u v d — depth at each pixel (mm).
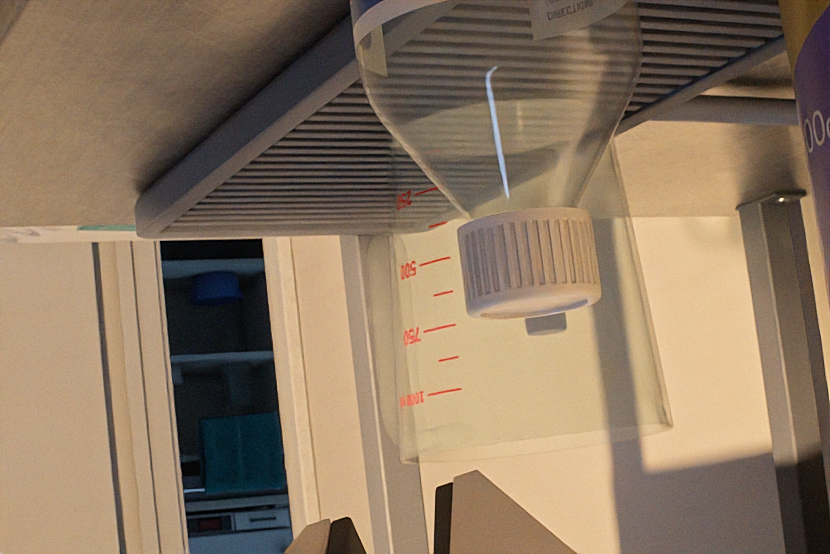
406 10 335
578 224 342
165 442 2782
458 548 131
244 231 888
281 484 5191
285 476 5279
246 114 707
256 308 5629
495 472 1519
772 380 1066
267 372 5554
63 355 2693
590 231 347
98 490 2670
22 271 2695
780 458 1060
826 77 378
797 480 1044
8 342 2664
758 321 1078
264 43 639
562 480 1412
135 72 655
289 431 1942
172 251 5330
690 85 693
